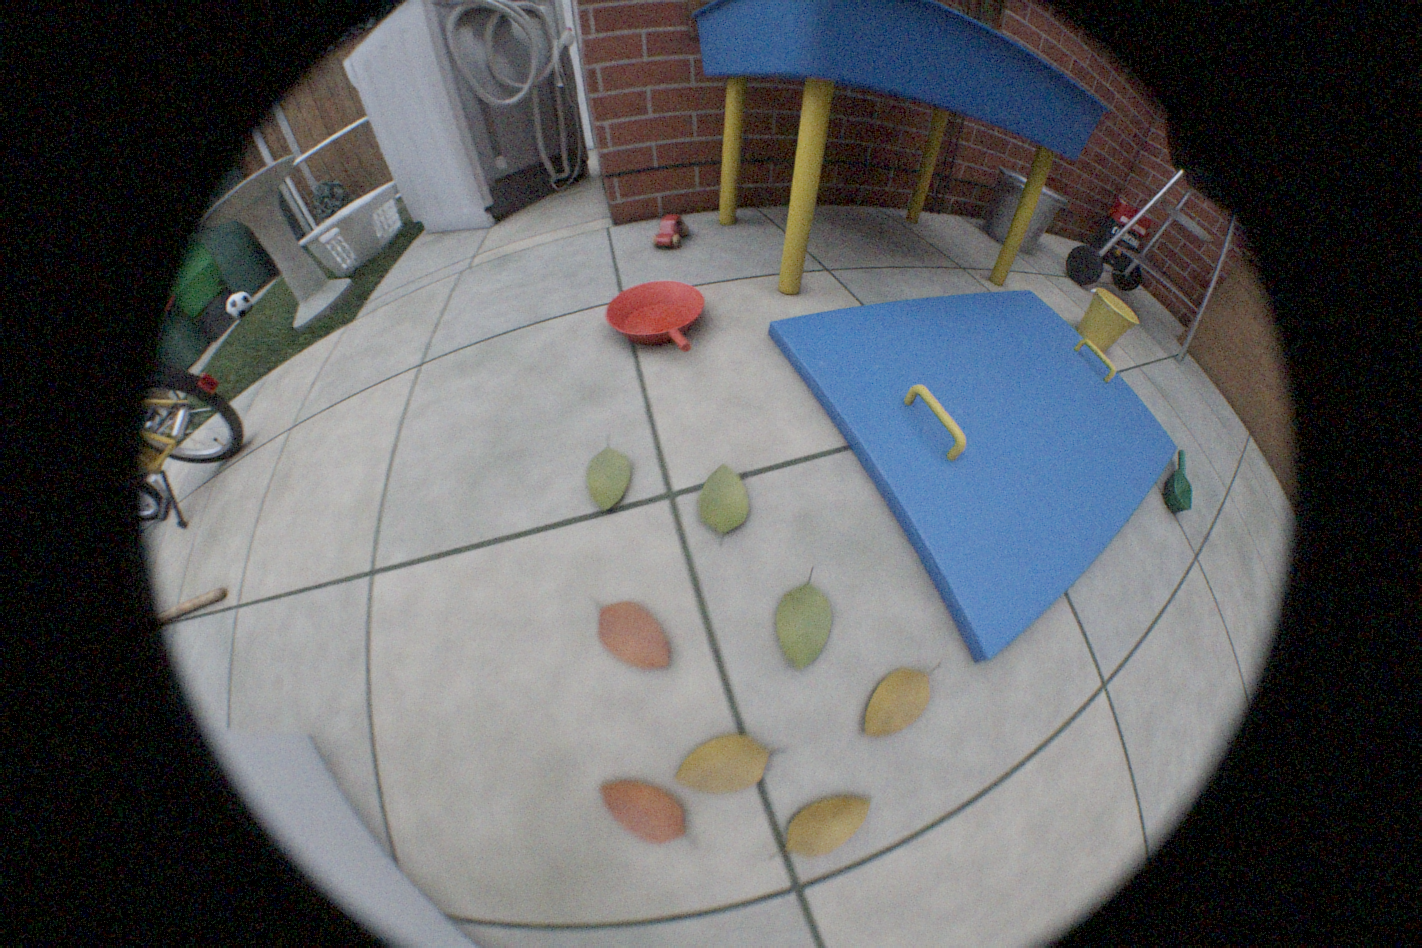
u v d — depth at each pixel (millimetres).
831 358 506
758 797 256
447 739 266
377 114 596
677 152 735
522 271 750
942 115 605
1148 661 265
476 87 597
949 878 185
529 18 552
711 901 196
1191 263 712
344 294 839
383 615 331
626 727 291
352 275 934
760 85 612
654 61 514
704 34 413
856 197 955
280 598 320
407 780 232
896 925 164
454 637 327
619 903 191
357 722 255
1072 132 330
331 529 390
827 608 344
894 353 517
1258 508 356
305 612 316
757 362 541
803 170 446
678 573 374
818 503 415
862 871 205
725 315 608
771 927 178
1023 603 312
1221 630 248
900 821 230
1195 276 718
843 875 205
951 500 382
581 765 269
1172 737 195
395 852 179
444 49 438
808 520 404
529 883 193
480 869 192
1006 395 477
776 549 387
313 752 212
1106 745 224
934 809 232
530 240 865
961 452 395
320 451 474
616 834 233
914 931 156
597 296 656
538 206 1064
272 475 448
